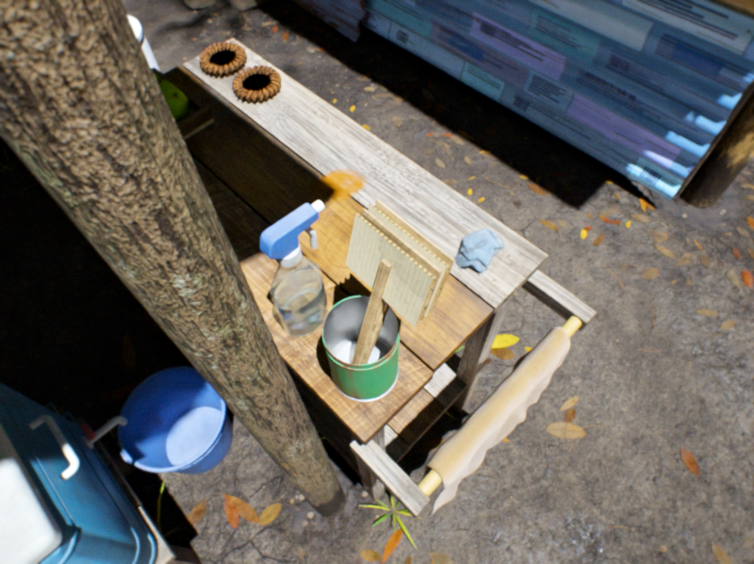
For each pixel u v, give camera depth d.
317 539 1.269
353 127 1.010
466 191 1.889
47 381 1.520
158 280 0.324
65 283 1.710
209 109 1.002
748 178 1.892
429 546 1.260
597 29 1.622
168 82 0.969
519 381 0.781
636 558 1.234
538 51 1.809
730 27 1.356
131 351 1.565
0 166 2.021
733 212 1.801
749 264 1.686
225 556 1.258
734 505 1.291
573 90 1.790
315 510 1.305
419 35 2.174
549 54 1.780
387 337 0.720
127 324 1.619
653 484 1.324
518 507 1.303
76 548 0.742
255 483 1.350
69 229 1.837
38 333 1.609
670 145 1.650
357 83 2.247
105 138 0.233
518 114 2.112
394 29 2.261
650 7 1.467
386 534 1.277
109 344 1.582
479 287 0.803
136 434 1.277
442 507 1.307
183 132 0.987
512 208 1.839
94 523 0.812
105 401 1.482
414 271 0.528
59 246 1.796
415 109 2.144
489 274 0.815
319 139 0.994
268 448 0.691
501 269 0.820
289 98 1.063
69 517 0.746
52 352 1.572
